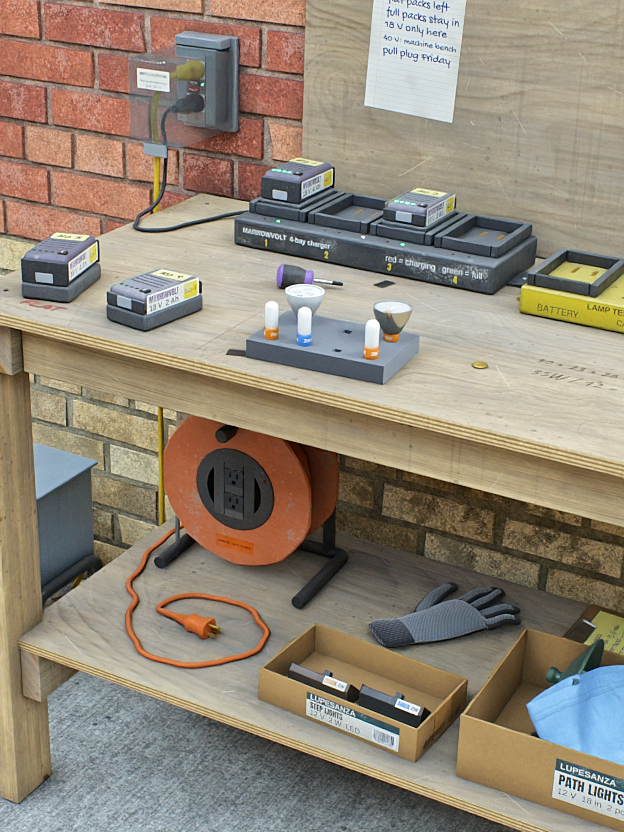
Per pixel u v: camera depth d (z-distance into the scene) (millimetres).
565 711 1947
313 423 1833
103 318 1944
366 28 2237
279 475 2301
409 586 2421
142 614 2320
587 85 2101
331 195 2285
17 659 2257
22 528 2193
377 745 2021
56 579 2602
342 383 1764
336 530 2645
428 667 2116
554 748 1879
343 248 2155
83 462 2634
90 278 2047
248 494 2338
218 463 2343
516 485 1722
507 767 1925
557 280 1968
